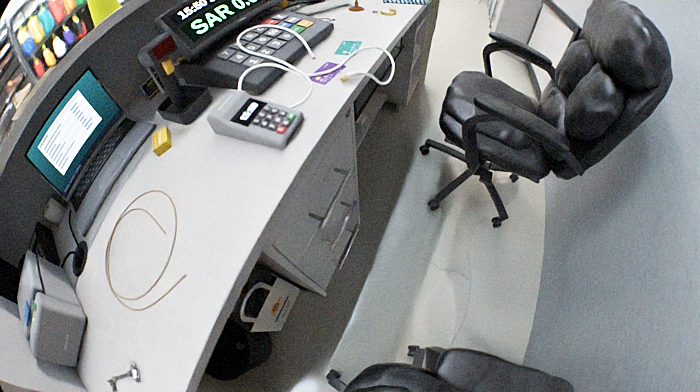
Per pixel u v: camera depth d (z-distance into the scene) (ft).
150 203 1.137
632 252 1.402
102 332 0.738
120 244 1.008
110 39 1.153
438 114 4.877
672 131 0.898
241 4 1.500
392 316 3.098
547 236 3.412
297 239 1.667
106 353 0.682
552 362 1.988
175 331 0.814
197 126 1.416
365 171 4.206
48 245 0.844
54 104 0.826
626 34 0.748
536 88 4.912
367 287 3.300
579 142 1.861
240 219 1.078
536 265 3.298
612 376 0.976
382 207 3.876
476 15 8.439
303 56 1.749
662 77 0.631
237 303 2.626
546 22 4.154
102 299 0.835
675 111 0.804
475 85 2.754
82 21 2.873
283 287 2.670
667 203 0.987
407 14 2.223
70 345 0.543
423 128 4.675
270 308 2.477
